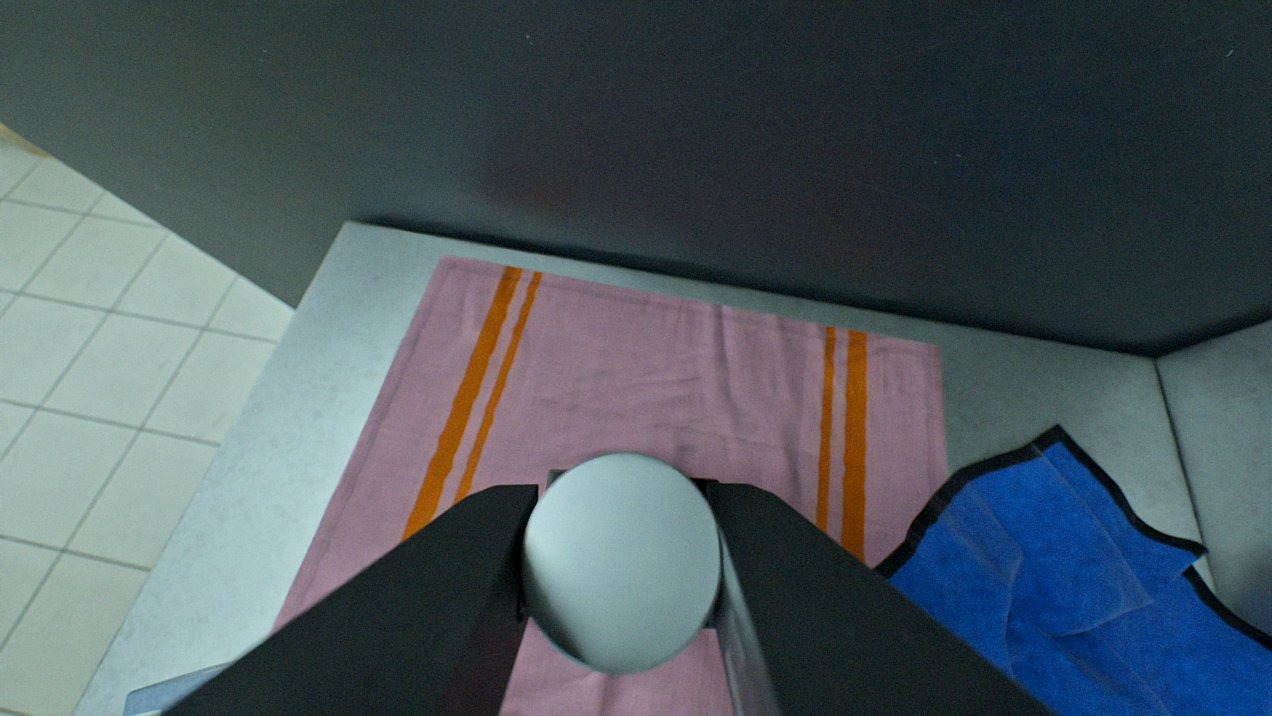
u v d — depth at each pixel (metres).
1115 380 0.296
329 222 0.355
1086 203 0.207
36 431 1.174
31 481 1.126
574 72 0.195
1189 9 0.137
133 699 0.187
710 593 0.085
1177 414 0.284
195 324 1.300
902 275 0.280
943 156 0.199
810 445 0.275
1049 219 0.219
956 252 0.252
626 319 0.306
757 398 0.286
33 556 1.061
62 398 1.209
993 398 0.289
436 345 0.297
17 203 1.455
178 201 0.370
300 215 0.353
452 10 0.180
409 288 0.314
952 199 0.219
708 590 0.085
